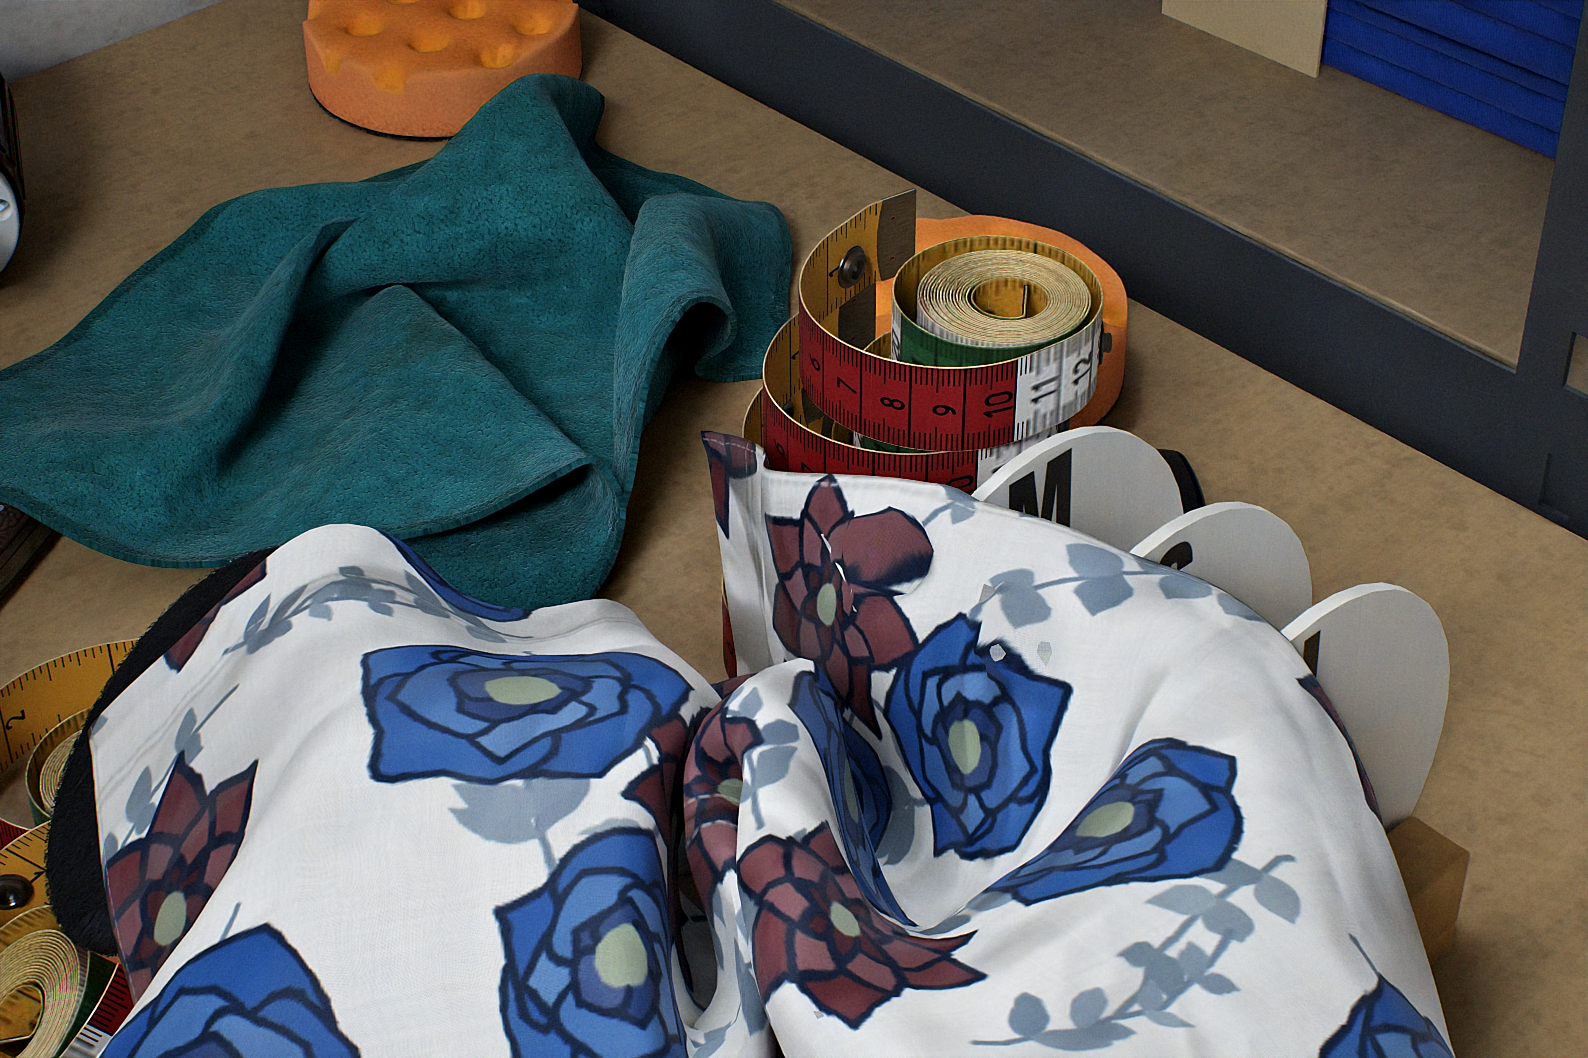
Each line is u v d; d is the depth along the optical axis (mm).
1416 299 757
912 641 515
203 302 752
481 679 469
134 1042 437
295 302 714
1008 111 838
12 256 777
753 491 587
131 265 773
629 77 855
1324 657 509
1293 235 782
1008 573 506
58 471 672
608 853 435
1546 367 718
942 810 516
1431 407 758
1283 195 799
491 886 434
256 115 838
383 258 729
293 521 665
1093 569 505
